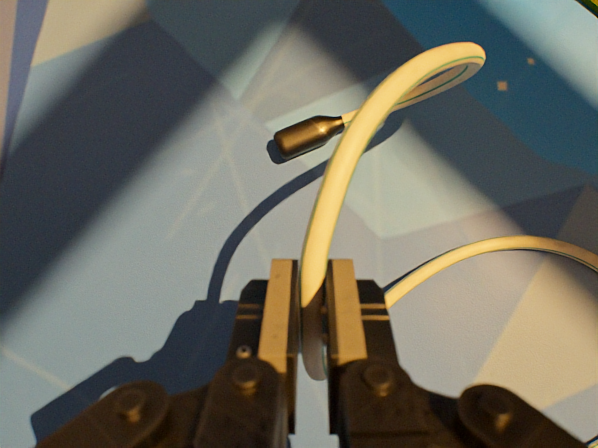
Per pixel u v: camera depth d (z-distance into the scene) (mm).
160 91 247
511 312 229
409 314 232
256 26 247
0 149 250
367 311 108
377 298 112
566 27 238
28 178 248
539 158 234
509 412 75
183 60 248
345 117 230
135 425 76
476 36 240
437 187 236
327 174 112
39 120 250
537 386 226
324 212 111
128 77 249
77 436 74
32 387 240
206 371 235
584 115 234
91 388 238
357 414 77
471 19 241
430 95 210
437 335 230
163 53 249
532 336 228
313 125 228
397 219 236
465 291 231
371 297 112
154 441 76
